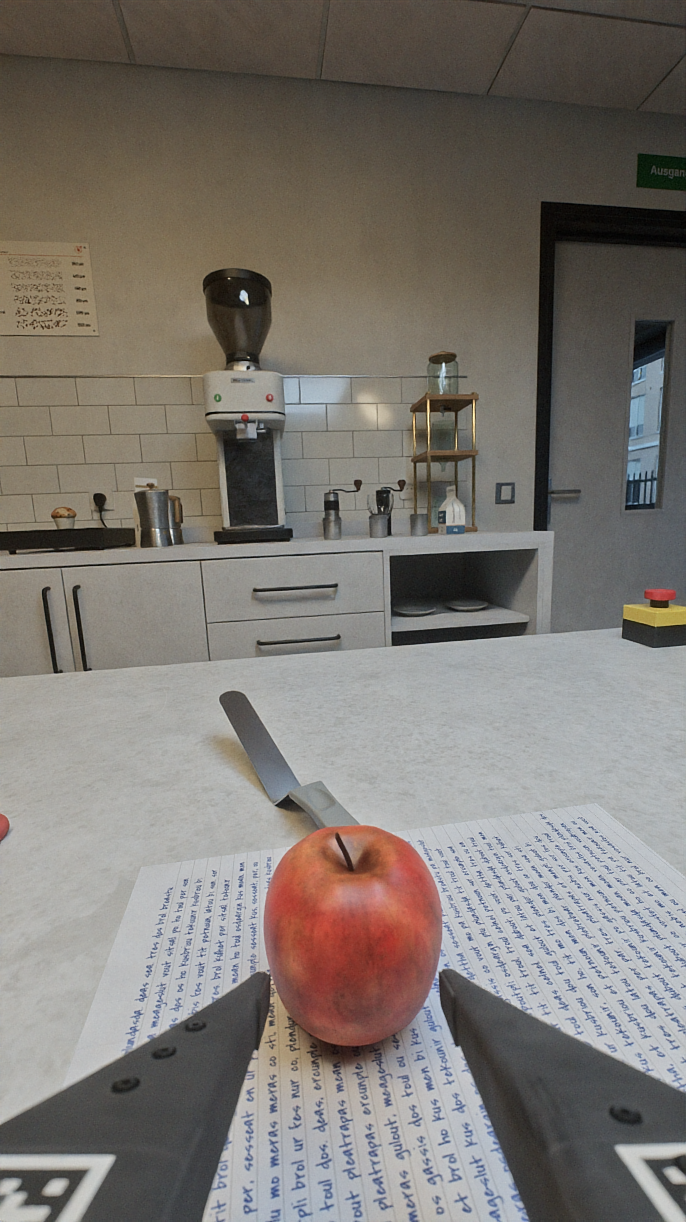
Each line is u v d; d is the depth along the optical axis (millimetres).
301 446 1906
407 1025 176
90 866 289
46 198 1641
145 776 394
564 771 375
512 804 335
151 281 1732
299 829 317
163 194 1692
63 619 1266
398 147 1779
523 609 1544
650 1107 80
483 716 487
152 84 1632
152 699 577
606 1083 87
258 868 281
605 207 1923
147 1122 79
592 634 802
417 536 1454
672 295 2142
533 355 1983
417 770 386
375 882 173
